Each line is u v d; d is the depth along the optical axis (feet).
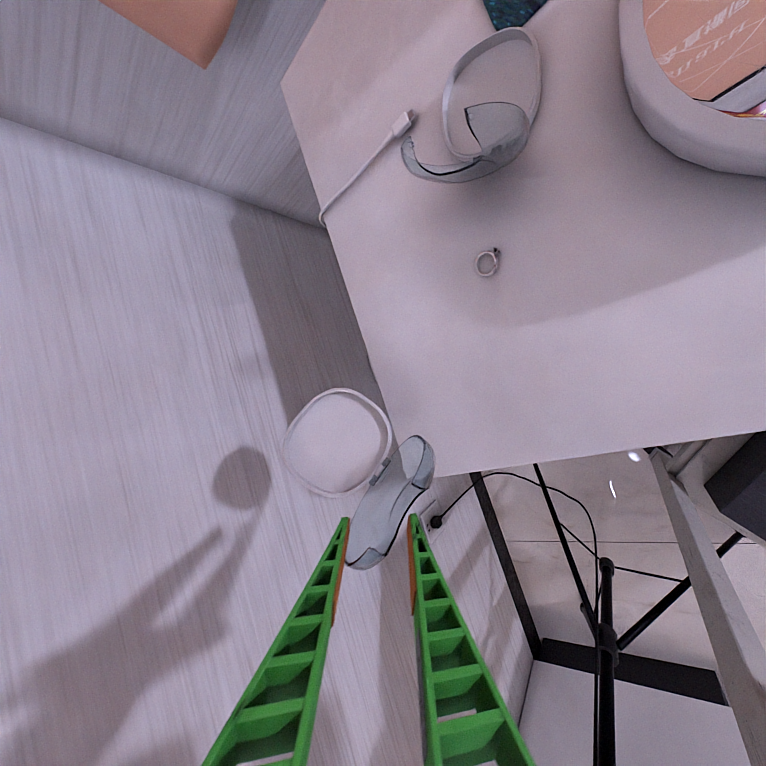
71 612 1.052
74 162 1.487
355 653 1.775
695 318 0.568
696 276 0.561
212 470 1.516
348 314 2.723
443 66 0.797
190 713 1.191
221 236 1.983
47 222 1.336
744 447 1.787
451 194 0.822
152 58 1.315
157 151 1.686
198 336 1.671
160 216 1.722
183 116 1.566
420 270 0.906
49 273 1.288
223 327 1.796
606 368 0.659
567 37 0.635
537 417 0.755
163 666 1.176
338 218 1.080
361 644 1.821
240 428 1.685
